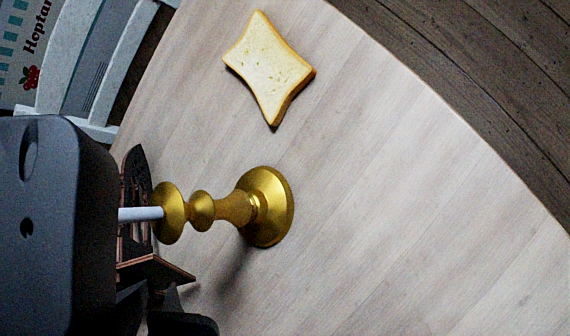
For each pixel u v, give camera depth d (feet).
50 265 0.203
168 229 0.983
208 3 1.669
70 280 0.202
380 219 1.198
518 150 2.916
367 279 1.211
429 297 1.092
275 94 1.383
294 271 1.363
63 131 0.223
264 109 1.406
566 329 0.826
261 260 1.444
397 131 1.179
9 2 3.704
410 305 1.124
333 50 1.314
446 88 3.317
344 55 1.290
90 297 0.227
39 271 0.201
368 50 1.241
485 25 3.095
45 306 0.196
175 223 0.971
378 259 1.194
